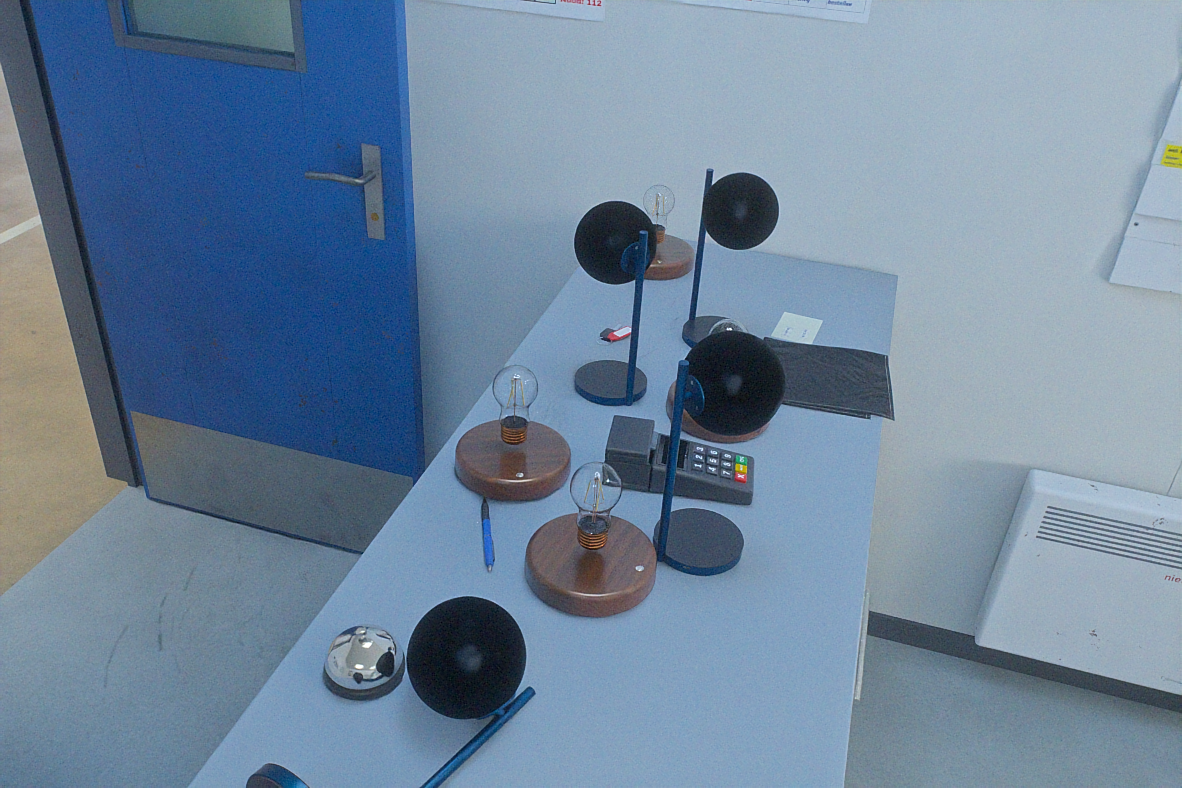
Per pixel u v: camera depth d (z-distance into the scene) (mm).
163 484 2701
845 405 1552
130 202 2246
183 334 2401
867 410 1543
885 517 2288
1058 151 1790
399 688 1054
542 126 2059
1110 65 1698
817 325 1775
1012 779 2128
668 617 1159
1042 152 1799
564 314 1767
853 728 2220
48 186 2360
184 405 2524
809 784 979
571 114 2027
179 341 2417
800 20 1809
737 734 1025
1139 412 1986
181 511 2727
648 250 1417
